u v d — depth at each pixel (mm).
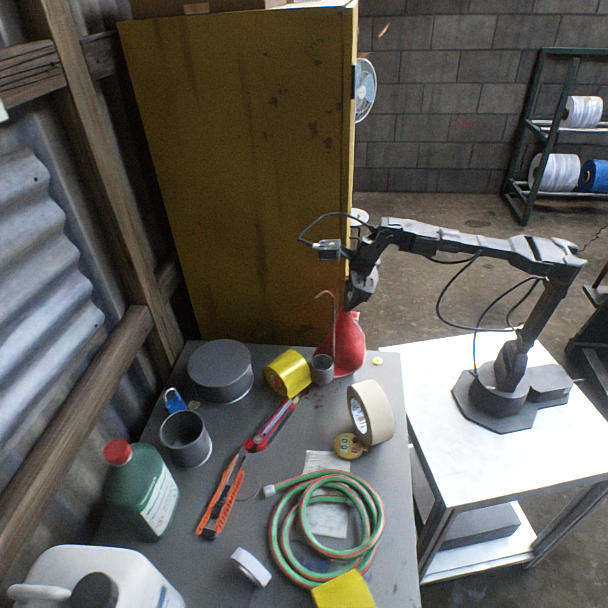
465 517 1223
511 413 944
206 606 626
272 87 755
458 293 2496
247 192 906
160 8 705
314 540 683
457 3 2733
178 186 919
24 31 603
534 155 3328
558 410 964
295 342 1202
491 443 908
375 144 3469
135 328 903
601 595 1222
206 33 709
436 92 3134
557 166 2949
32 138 644
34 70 568
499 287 2522
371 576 648
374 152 3516
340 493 760
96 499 862
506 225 3140
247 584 649
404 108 3246
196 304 1156
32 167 623
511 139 3276
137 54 746
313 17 671
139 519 640
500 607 1225
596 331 1876
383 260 2832
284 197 902
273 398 950
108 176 772
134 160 964
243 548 694
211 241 1007
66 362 720
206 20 695
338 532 705
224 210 944
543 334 2173
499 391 922
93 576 434
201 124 819
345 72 723
